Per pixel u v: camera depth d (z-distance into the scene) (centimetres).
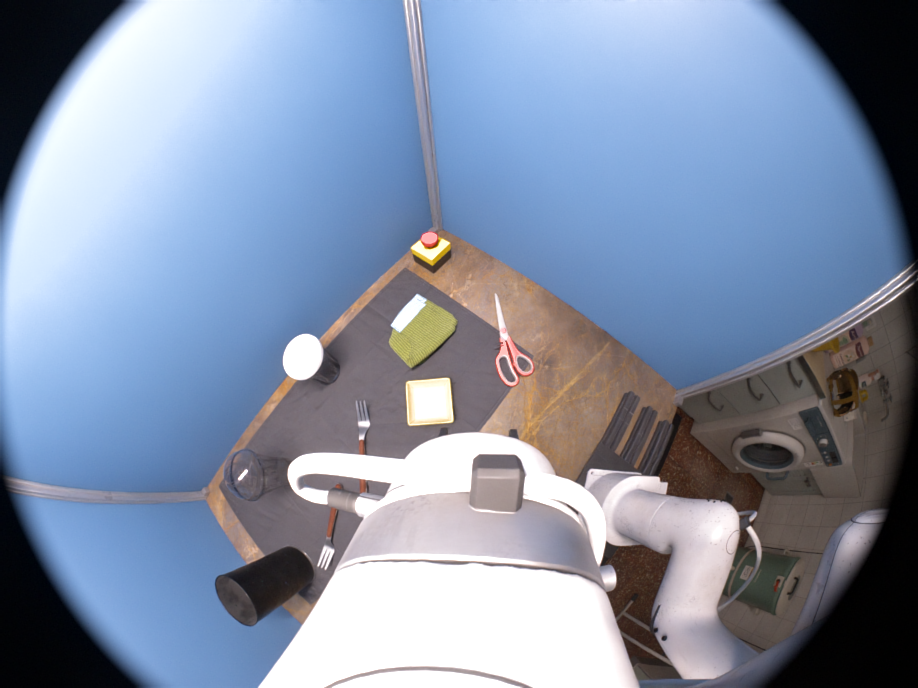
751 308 20.6
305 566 32.2
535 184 36.6
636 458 38.3
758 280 17.5
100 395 12.2
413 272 60.4
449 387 47.2
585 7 8.9
